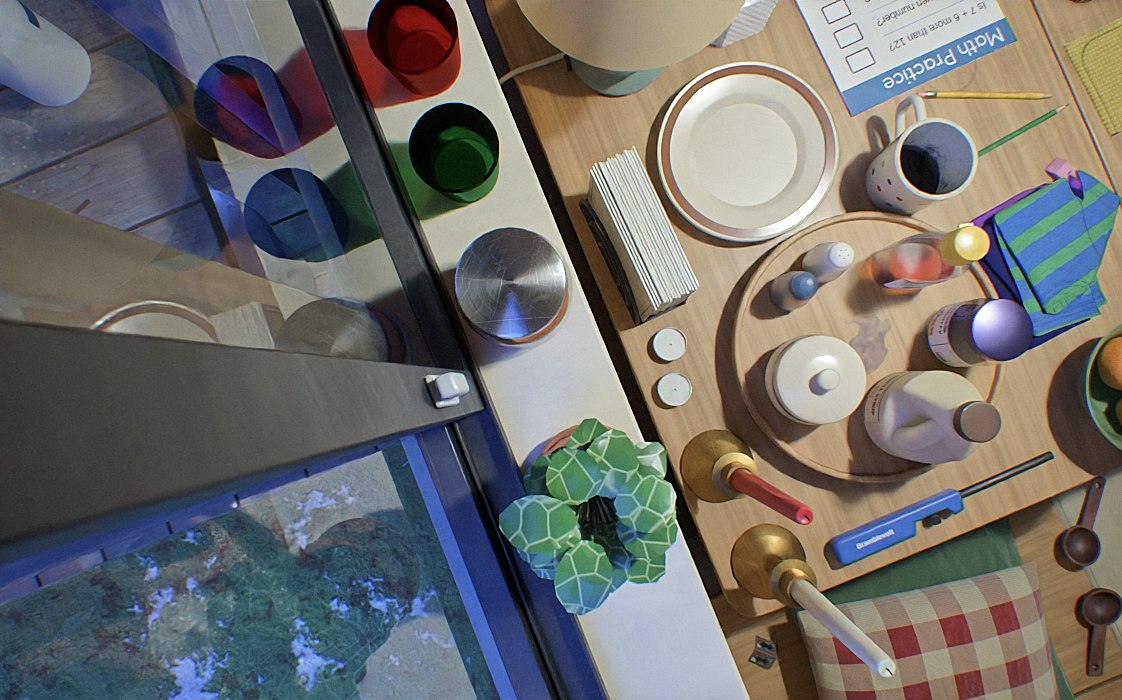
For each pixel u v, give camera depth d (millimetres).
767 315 924
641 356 953
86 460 122
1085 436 948
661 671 642
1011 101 962
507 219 655
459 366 604
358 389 289
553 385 650
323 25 613
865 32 961
